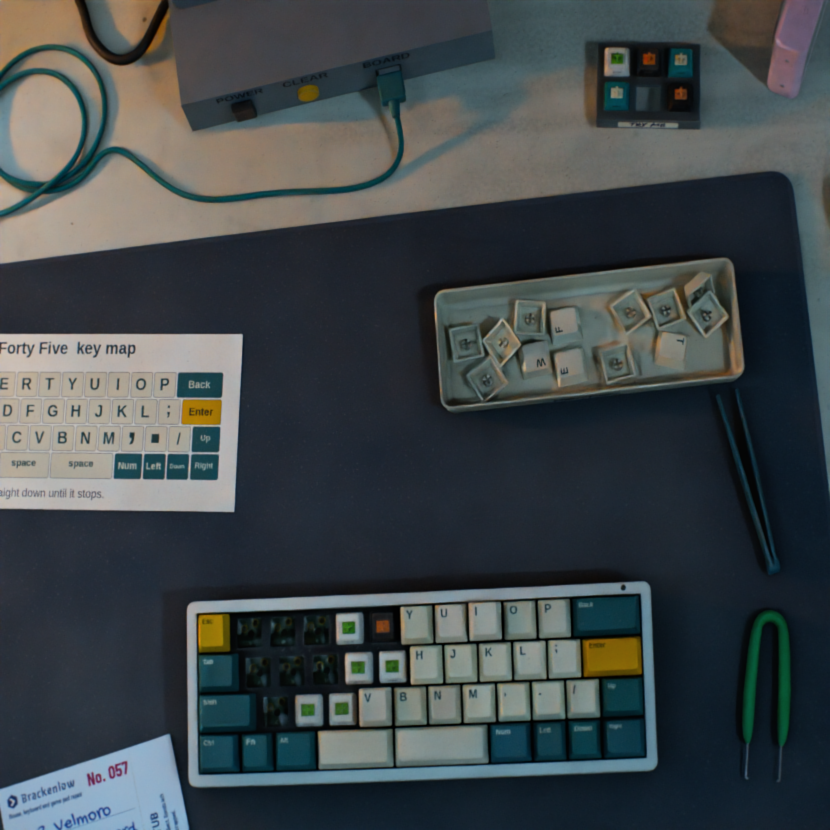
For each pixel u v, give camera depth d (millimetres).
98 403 1094
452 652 1012
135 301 1107
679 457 1058
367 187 1112
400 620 1029
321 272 1102
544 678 1012
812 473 1049
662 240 1088
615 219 1094
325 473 1073
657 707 1027
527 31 1129
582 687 1004
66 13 1159
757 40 1116
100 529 1077
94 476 1084
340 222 1108
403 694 1011
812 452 1052
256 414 1085
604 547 1050
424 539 1059
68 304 1111
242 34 1105
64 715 1053
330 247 1105
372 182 1112
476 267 1094
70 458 1088
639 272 1072
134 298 1108
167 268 1110
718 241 1085
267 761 1010
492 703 1008
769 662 1027
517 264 1093
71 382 1099
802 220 1087
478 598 1021
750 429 1058
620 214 1094
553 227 1096
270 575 1062
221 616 1025
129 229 1122
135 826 1033
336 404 1082
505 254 1095
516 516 1058
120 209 1125
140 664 1057
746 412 1061
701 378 1051
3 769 1049
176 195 1124
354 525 1065
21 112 1146
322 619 1043
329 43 1099
